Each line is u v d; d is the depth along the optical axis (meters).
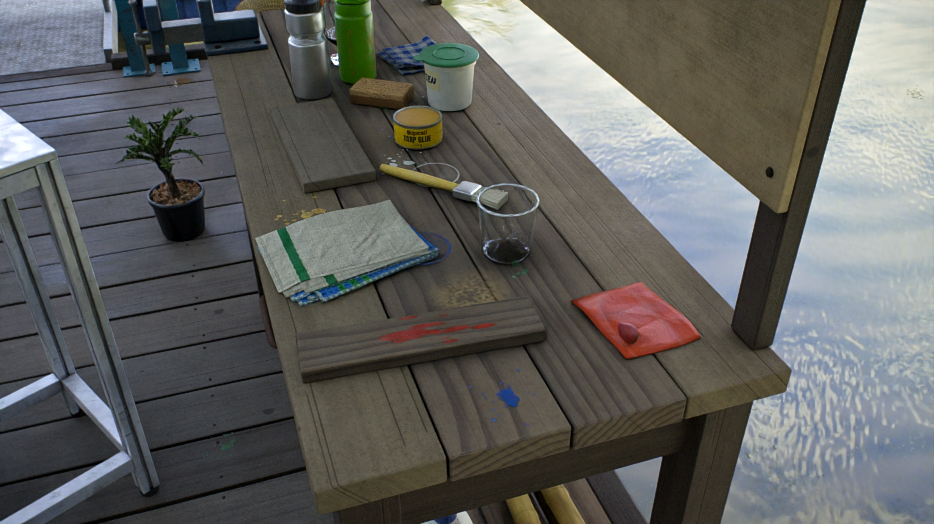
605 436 0.966
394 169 1.381
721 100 0.979
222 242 2.779
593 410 0.961
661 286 1.152
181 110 2.612
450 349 1.022
